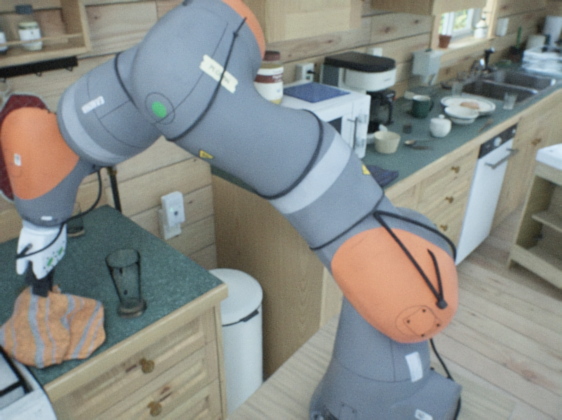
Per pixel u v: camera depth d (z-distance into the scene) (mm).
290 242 1678
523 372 2129
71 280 1206
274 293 1854
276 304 1871
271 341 1991
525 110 2527
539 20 4023
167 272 1242
